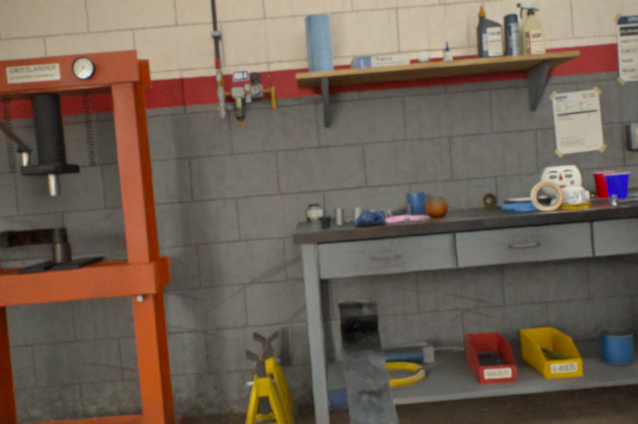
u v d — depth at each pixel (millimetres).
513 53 2486
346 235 2029
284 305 2681
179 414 2613
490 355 2455
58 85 2187
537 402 2542
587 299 2697
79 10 2614
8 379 2387
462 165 2664
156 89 2633
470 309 2693
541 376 2246
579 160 2670
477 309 2693
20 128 2633
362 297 2684
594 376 2201
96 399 2689
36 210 2649
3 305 2190
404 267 2060
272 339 2495
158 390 2251
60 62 2183
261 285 2676
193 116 2640
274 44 2631
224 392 2695
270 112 2643
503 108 2656
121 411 2693
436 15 2634
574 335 2704
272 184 2657
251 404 2209
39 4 2611
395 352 2528
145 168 2358
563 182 2287
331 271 2058
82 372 2683
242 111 2566
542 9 2639
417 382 2279
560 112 2658
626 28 2646
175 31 2623
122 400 2691
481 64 2417
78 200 2650
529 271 2688
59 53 2621
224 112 2575
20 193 2645
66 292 2190
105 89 2253
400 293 2685
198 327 2681
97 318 2673
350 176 2660
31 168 2180
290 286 2678
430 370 2421
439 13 2634
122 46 2623
